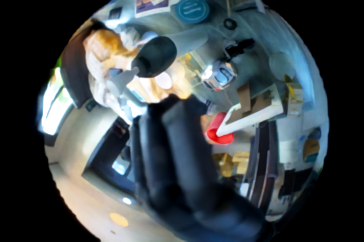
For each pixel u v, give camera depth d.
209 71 0.258
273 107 0.165
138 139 0.056
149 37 0.235
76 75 0.796
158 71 0.143
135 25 0.244
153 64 0.126
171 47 0.115
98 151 3.500
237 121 0.256
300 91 0.157
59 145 1.084
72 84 0.822
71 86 0.823
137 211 2.186
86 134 1.892
